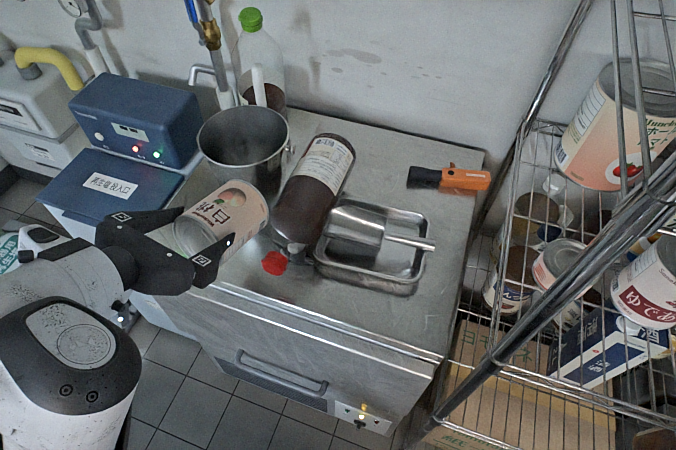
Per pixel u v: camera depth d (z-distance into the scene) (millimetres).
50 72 1271
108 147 1124
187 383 1555
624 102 647
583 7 686
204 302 819
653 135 652
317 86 1045
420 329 721
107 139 1094
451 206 879
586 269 374
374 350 736
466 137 1004
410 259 804
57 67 1206
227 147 896
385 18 849
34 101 1225
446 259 803
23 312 316
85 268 394
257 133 896
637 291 586
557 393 1088
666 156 854
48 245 412
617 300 624
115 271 418
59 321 322
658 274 548
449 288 766
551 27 753
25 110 1242
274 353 924
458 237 833
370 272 753
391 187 914
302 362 901
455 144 1032
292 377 1161
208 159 759
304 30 936
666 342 712
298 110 1075
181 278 480
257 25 748
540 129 917
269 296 765
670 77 681
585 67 784
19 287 344
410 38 863
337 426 1457
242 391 1534
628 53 742
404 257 807
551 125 888
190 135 1081
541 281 645
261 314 781
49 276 369
